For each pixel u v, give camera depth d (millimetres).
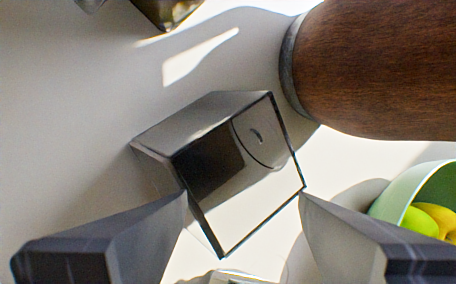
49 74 192
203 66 246
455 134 193
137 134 226
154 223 119
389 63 190
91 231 96
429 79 176
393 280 82
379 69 196
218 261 282
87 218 216
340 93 221
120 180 225
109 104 213
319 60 228
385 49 191
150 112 229
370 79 202
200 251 270
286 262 329
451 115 180
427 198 432
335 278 117
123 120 220
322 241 128
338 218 112
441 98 177
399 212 309
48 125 196
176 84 237
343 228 108
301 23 261
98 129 212
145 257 113
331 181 349
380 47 194
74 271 88
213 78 252
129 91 219
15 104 185
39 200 199
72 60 198
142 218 110
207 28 243
